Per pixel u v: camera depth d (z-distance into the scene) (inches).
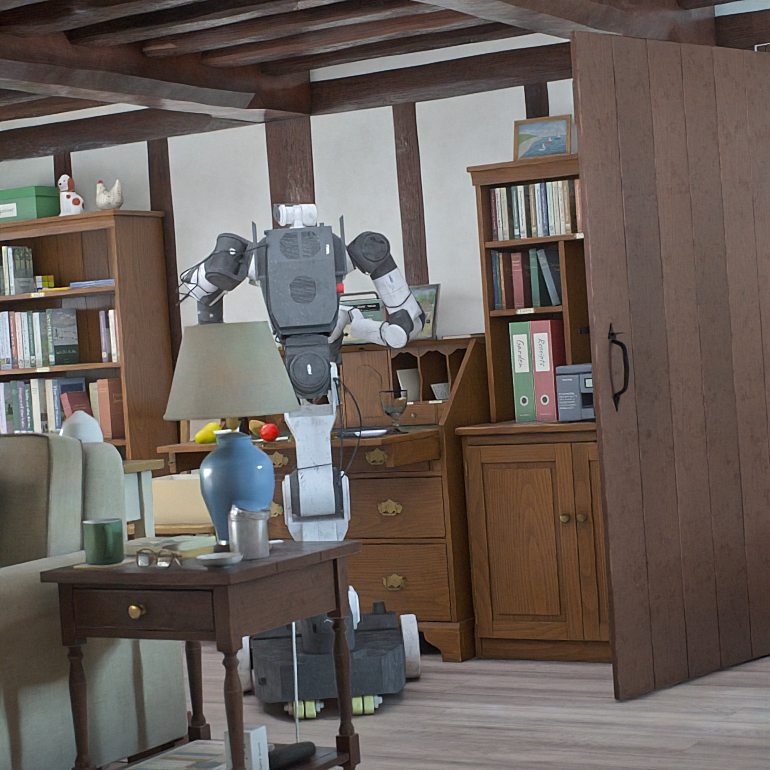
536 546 230.24
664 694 205.39
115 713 166.40
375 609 225.34
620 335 204.53
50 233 276.93
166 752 161.10
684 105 214.98
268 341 156.28
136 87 232.76
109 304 286.52
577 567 227.30
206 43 227.40
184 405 153.99
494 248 243.61
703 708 196.56
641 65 209.12
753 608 221.40
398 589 238.46
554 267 240.04
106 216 270.68
